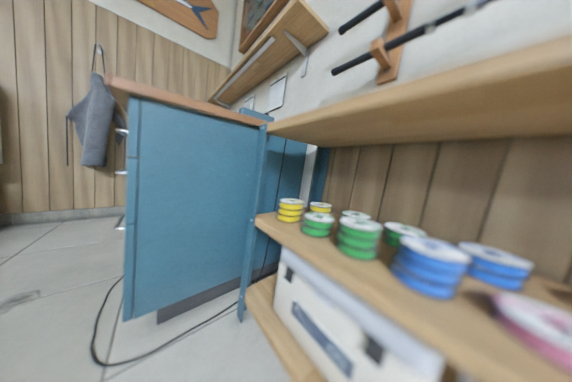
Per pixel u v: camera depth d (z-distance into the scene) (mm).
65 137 998
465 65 145
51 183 996
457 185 346
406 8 419
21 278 567
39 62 895
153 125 357
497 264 230
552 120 207
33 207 970
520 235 284
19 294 505
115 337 409
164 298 437
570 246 249
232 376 353
